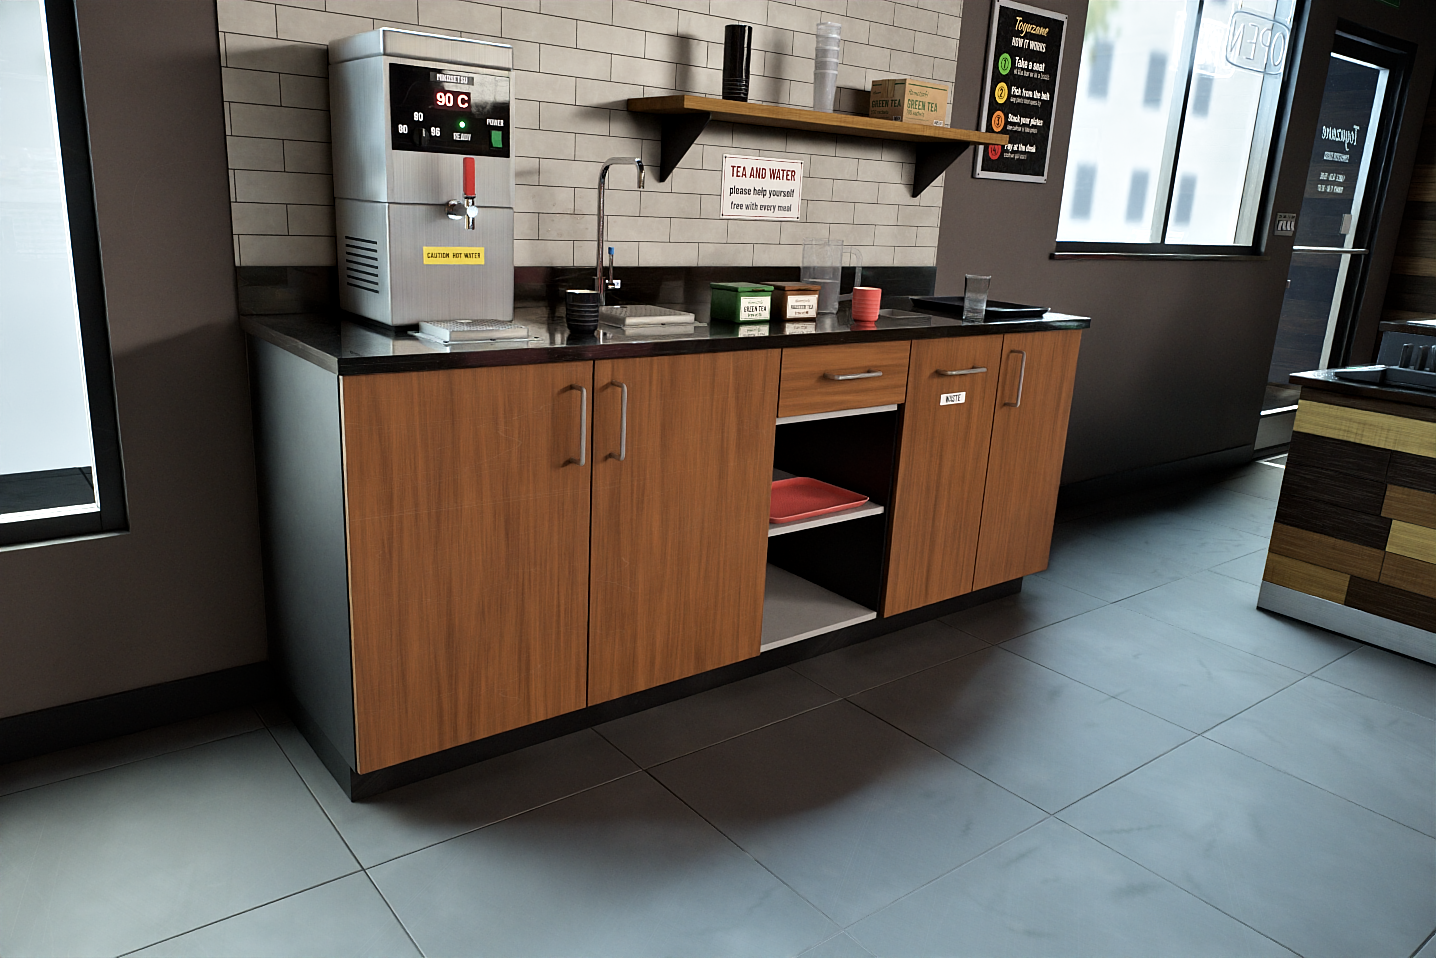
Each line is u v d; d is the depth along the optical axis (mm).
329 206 2234
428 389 1845
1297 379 3117
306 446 1945
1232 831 2096
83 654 2152
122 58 1947
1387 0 5073
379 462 1821
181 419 2160
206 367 2166
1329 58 4859
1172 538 4006
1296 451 3155
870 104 3011
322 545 1943
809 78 2963
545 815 2028
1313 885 1937
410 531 1889
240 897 1754
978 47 3374
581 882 1839
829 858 1943
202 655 2303
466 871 1852
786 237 3053
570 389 2027
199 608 2275
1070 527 4076
